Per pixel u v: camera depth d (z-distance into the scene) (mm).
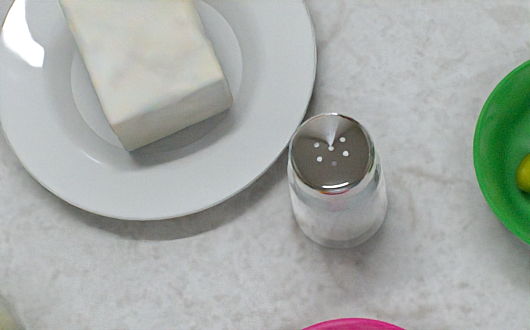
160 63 596
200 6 649
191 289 613
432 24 641
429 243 609
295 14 632
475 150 583
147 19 602
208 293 612
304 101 618
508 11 639
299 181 547
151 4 604
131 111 590
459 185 616
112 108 591
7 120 629
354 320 565
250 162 612
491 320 596
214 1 647
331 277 609
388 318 601
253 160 613
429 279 604
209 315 608
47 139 626
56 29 644
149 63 596
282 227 618
